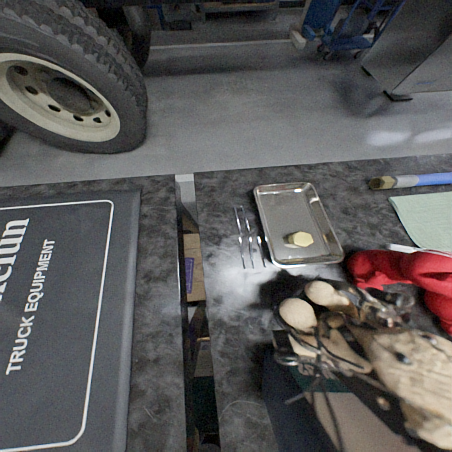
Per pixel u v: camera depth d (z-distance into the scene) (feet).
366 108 6.139
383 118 5.908
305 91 6.592
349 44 7.068
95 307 0.991
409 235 1.169
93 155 5.293
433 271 0.668
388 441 0.458
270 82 6.861
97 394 0.833
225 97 6.471
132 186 1.365
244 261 1.097
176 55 7.810
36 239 1.167
